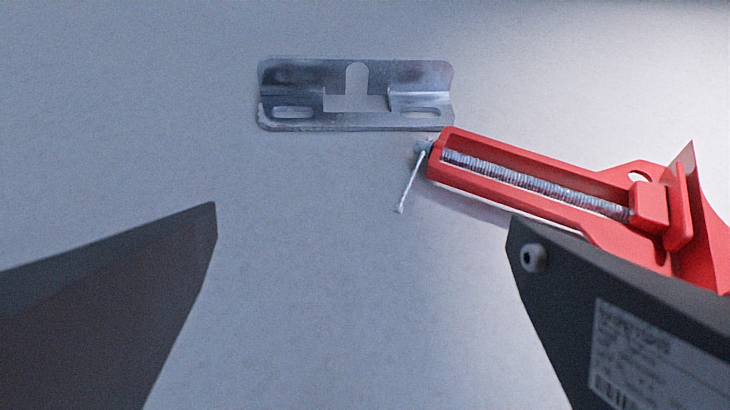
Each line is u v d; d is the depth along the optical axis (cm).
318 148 24.1
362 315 18.0
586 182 22.2
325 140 24.6
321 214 21.2
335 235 20.5
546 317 9.1
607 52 32.5
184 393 15.7
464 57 30.9
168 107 25.6
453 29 33.3
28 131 23.6
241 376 16.2
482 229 21.2
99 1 32.8
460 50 31.5
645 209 19.7
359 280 19.0
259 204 21.4
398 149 24.5
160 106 25.6
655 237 19.7
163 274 8.0
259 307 18.0
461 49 31.5
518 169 23.3
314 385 16.1
